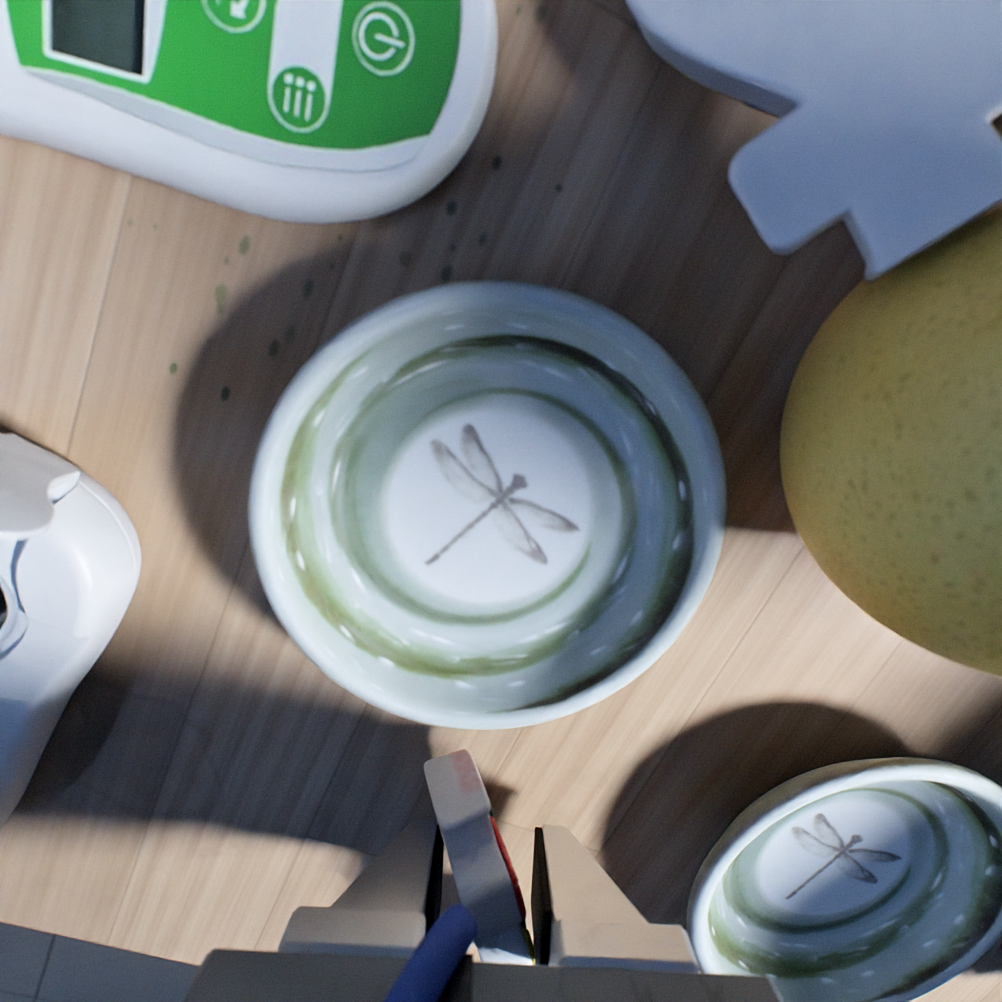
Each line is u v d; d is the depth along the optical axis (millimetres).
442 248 128
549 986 109
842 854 186
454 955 107
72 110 98
